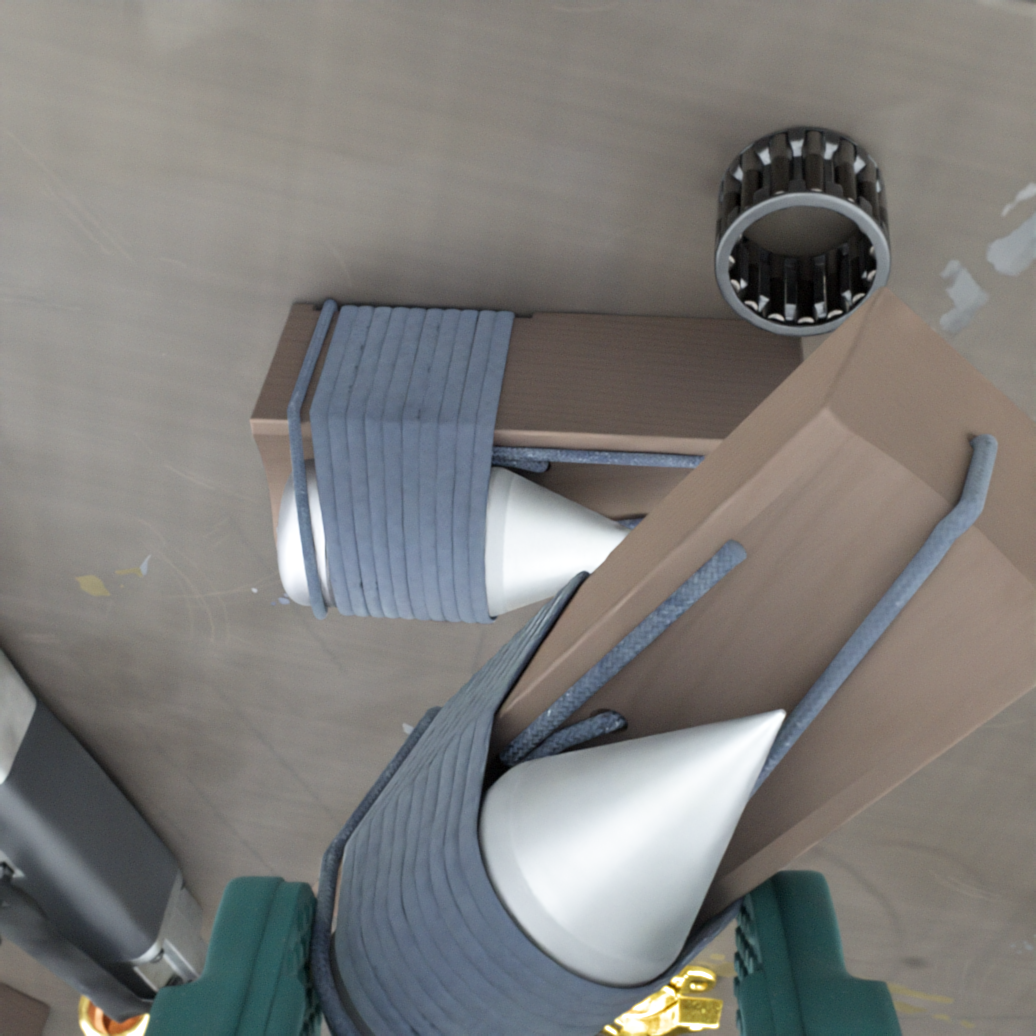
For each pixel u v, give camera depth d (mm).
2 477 396
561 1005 180
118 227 338
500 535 303
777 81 296
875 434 168
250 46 304
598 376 323
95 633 435
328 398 320
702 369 323
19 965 576
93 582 420
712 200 316
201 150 322
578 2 290
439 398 318
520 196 321
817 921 193
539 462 318
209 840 501
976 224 312
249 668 438
